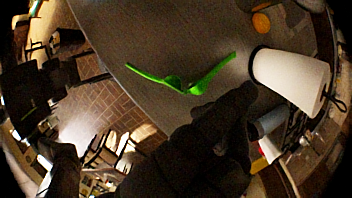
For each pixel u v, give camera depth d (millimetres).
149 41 264
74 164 120
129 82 320
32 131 114
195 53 274
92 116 1627
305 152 661
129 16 230
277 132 413
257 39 234
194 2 209
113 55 282
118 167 2560
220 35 246
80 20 214
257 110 346
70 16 789
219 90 318
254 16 188
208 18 227
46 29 738
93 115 1611
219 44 258
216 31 242
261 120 310
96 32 244
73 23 865
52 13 602
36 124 144
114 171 1073
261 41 234
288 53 132
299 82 98
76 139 2197
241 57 267
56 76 302
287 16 228
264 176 1209
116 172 1079
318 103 59
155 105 352
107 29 243
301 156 704
